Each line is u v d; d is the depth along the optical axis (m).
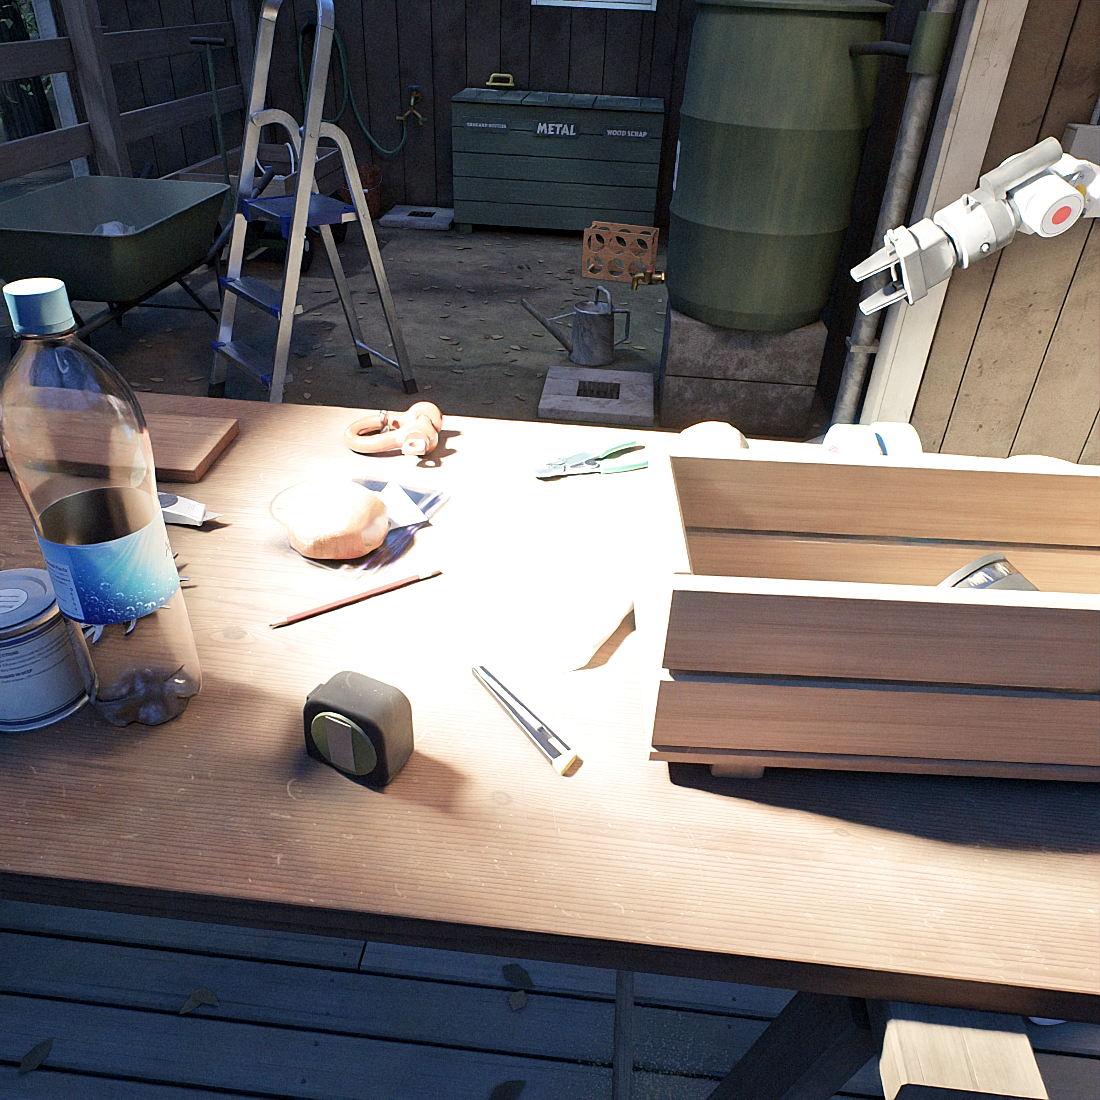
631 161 4.873
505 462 1.099
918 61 2.168
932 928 0.574
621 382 3.250
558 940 0.565
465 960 1.366
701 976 0.571
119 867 0.588
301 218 2.602
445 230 5.218
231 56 5.208
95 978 1.319
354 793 0.649
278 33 5.119
